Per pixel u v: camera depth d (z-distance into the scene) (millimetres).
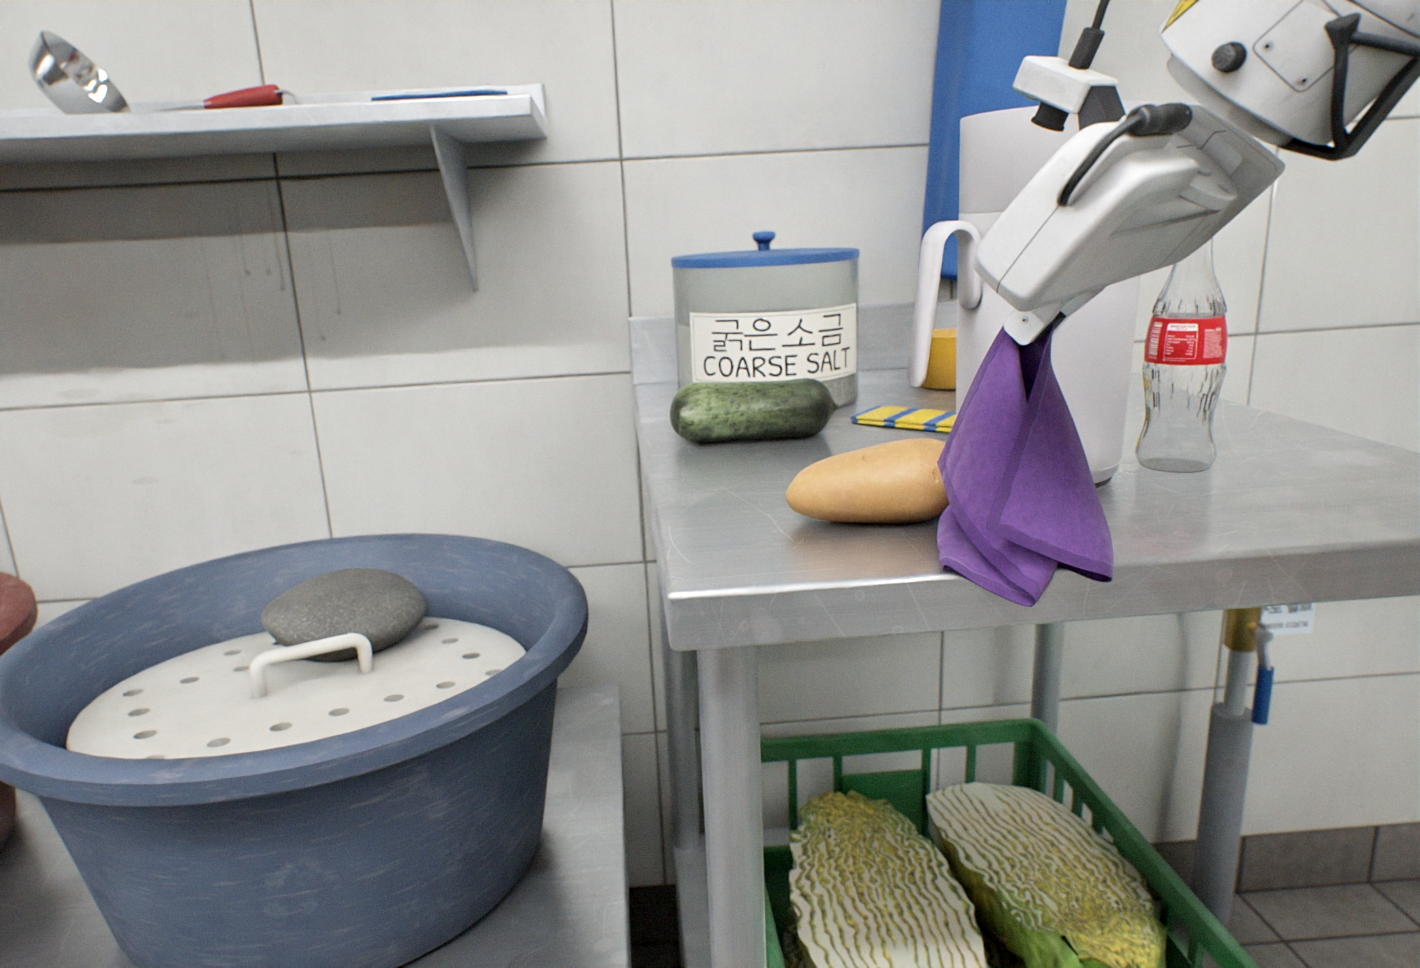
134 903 747
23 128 874
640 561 1285
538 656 800
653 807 1383
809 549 572
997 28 1008
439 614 1127
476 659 965
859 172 1170
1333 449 724
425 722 706
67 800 664
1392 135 1198
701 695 572
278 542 1247
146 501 1222
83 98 939
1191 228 495
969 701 1368
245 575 1092
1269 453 723
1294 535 551
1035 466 504
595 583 1287
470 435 1225
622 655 1317
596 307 1193
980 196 625
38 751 687
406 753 695
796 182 1168
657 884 1417
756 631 525
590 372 1214
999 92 1020
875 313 1170
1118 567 528
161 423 1198
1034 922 896
